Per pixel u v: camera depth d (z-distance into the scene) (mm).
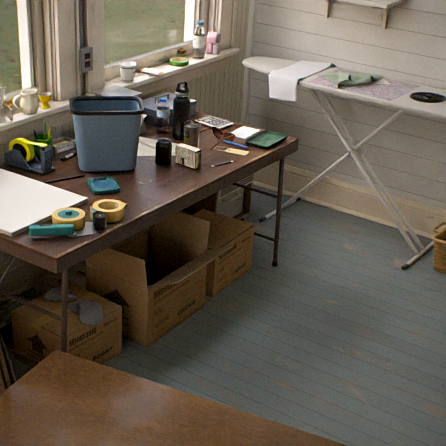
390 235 4760
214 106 4889
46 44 3747
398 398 3483
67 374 2839
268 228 4770
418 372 3646
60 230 3063
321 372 3613
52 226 3060
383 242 4682
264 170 5218
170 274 3658
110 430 2605
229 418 2678
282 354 3715
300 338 3829
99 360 3570
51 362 2893
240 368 3612
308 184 4784
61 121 3910
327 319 3976
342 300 4130
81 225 3126
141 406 2710
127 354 3665
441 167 4588
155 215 3335
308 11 4667
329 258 4495
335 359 3700
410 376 3618
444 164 4572
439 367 3685
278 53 4871
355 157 4512
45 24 3704
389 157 4736
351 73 4509
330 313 4023
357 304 4104
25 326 3468
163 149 3648
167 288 3691
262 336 3829
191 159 3674
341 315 4012
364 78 4353
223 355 3689
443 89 4340
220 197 4463
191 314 3944
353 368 3649
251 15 4838
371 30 4508
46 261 2986
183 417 2672
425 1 4291
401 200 4784
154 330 3718
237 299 4095
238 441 2587
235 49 4753
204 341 3775
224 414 2694
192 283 3857
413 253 4586
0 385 2986
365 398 3473
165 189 3490
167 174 3624
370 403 3447
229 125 4157
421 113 4048
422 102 4143
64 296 3101
